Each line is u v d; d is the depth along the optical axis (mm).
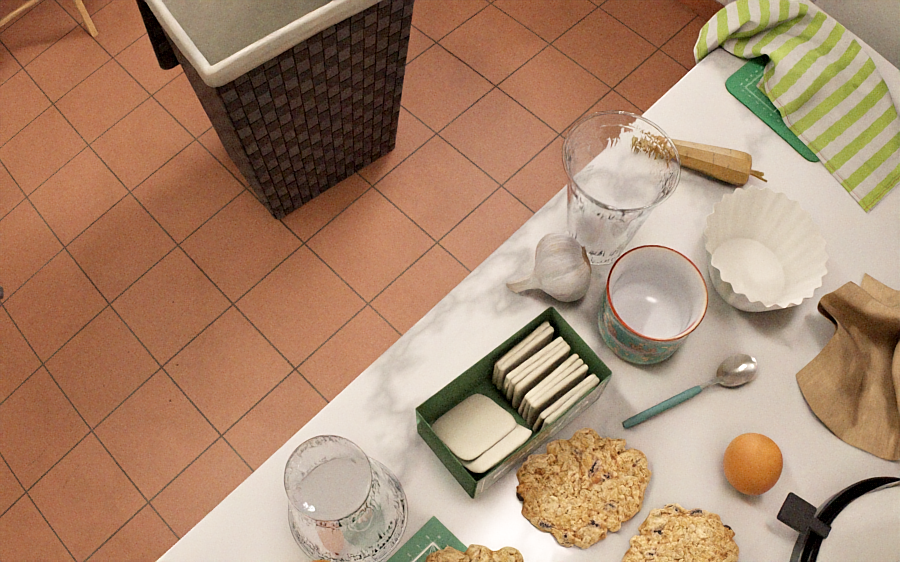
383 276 1744
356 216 1805
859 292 658
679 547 617
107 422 1601
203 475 1560
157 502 1534
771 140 801
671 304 707
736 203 719
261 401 1627
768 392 686
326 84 1486
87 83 1978
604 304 673
